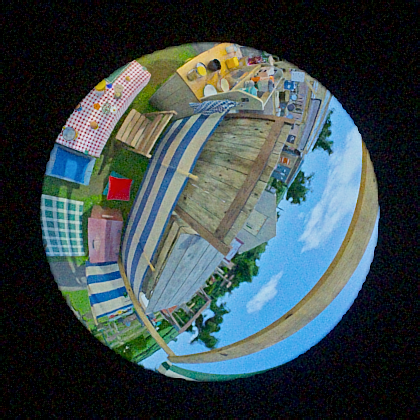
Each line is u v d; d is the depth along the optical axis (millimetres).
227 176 720
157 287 752
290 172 5634
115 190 917
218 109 577
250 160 651
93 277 808
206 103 542
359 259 94
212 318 14448
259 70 319
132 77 211
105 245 911
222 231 657
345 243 145
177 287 968
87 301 916
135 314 2806
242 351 198
